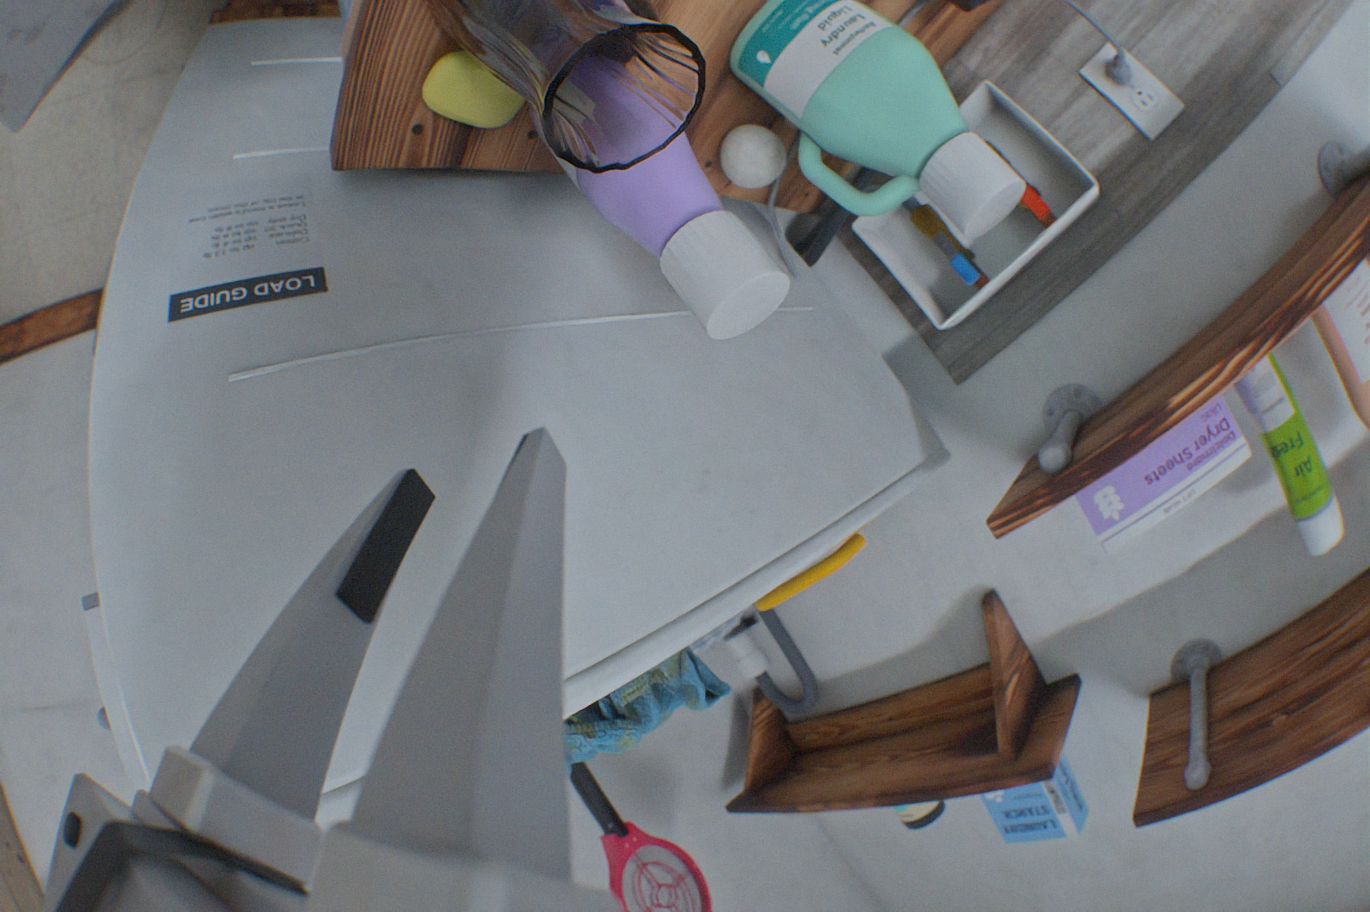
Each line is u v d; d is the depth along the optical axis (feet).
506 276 1.163
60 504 1.544
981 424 1.993
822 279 2.353
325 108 1.146
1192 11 0.746
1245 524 1.221
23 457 1.380
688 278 0.869
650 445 1.117
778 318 1.714
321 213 0.957
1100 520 1.244
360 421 0.795
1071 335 1.633
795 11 1.016
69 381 1.805
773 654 3.202
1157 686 1.548
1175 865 1.370
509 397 0.991
